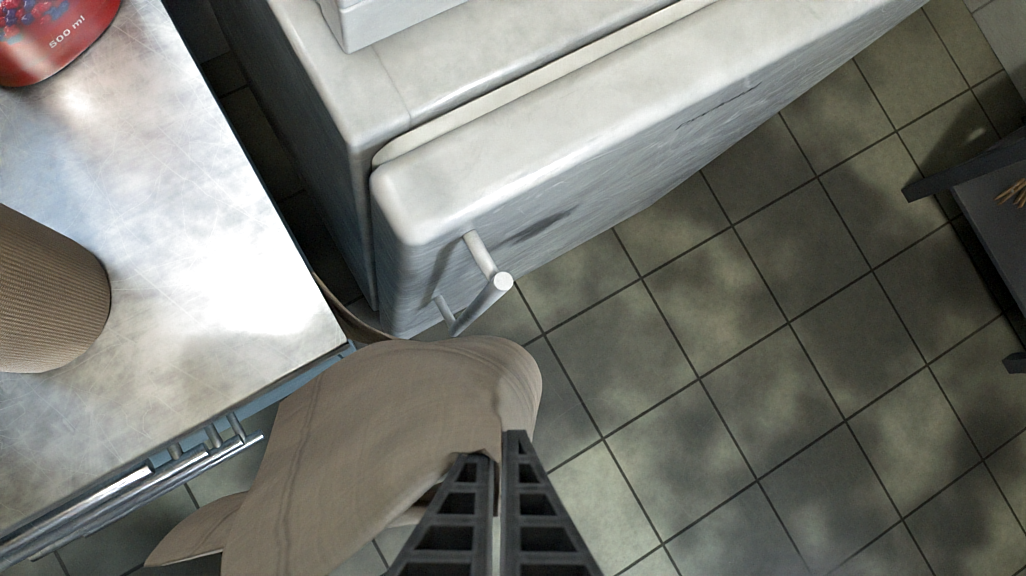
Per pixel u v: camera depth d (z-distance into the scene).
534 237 0.724
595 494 1.247
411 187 0.417
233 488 1.155
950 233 1.433
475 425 0.163
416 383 0.211
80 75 0.353
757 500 1.292
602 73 0.446
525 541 0.139
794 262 1.369
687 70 0.456
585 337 1.283
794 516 1.299
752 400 1.317
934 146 1.456
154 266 0.346
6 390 0.328
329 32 0.418
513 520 0.138
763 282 1.353
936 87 1.477
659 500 1.264
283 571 0.180
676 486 1.272
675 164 0.794
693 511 1.271
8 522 0.321
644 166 0.651
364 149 0.427
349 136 0.412
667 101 0.452
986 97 1.493
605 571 1.231
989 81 1.500
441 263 0.539
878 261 1.399
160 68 0.360
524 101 0.437
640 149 0.532
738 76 0.468
